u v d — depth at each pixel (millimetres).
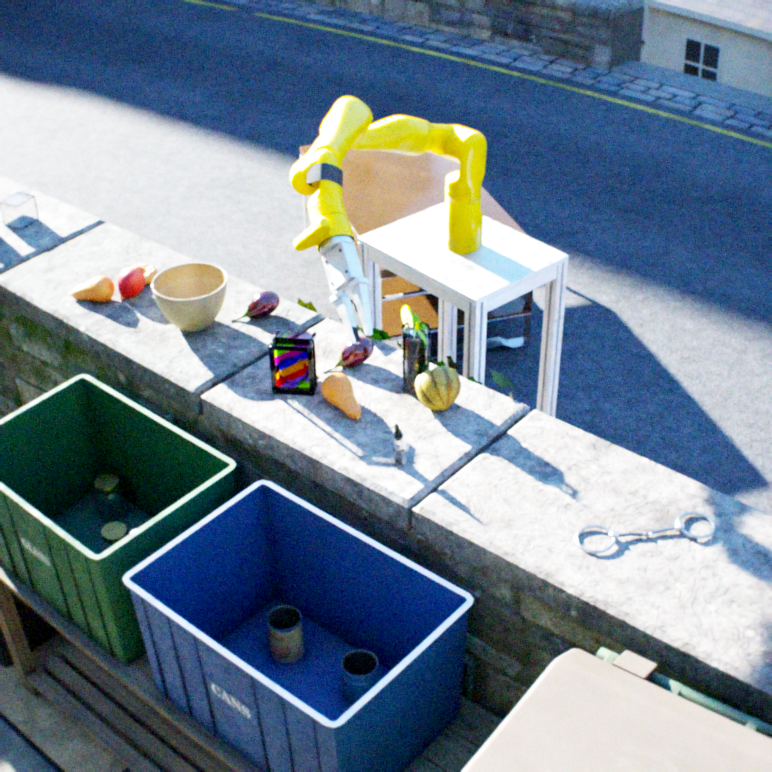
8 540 2460
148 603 2065
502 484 2172
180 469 2533
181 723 2210
